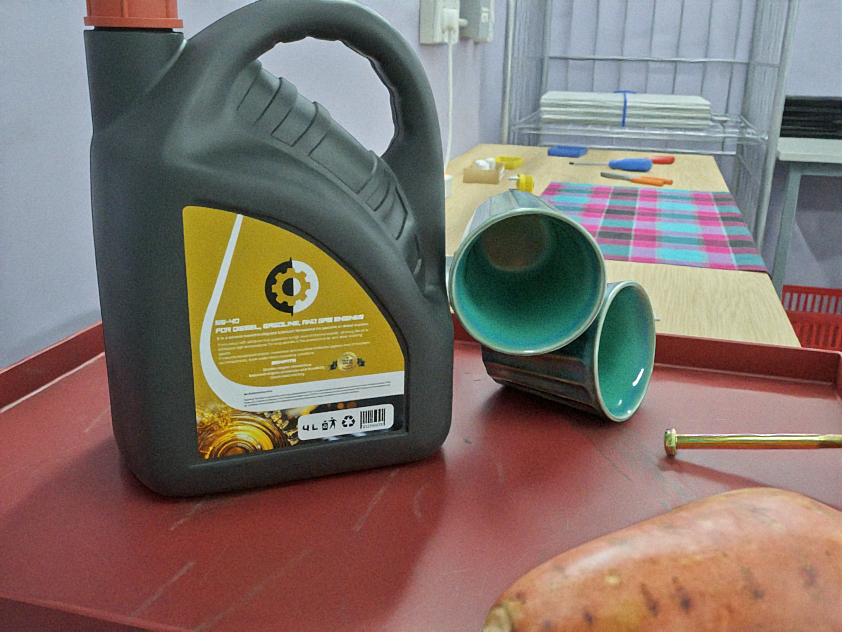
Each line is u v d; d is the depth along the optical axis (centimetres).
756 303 90.6
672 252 111.6
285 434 45.3
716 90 280.1
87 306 70.4
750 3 269.7
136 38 40.4
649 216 134.6
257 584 38.6
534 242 58.2
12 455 49.8
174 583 38.5
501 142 224.9
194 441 43.5
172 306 40.9
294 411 45.0
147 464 43.7
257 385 43.8
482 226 48.5
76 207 67.7
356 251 43.3
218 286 41.4
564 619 25.5
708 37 274.6
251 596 37.8
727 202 146.7
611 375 59.5
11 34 59.0
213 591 38.0
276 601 37.5
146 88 41.3
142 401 42.5
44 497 45.4
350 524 43.5
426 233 49.3
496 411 57.1
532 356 55.6
